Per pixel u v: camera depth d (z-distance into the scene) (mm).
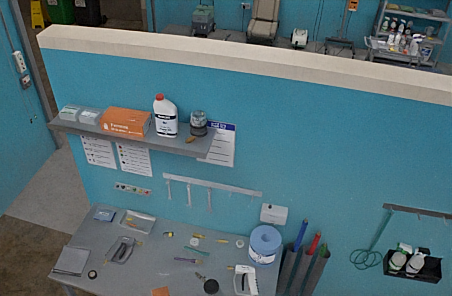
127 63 1734
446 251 2024
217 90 1706
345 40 6421
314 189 1963
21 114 3611
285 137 1784
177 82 1734
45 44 1781
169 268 2191
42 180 3931
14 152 3598
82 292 2942
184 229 2420
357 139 1681
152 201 2414
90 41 1702
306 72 1529
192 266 2206
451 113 1463
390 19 6151
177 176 2174
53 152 4292
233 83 1659
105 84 1855
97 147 2192
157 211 2475
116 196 2489
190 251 2289
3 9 3084
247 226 2327
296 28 6625
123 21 7455
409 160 1678
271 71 1570
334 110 1613
